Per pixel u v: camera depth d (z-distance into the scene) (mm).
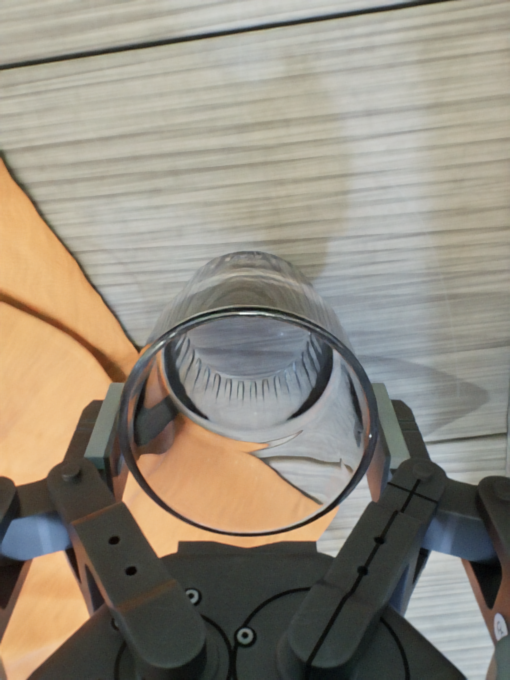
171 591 113
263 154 219
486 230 230
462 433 264
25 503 149
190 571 127
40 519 147
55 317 239
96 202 226
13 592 145
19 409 250
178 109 213
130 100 212
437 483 148
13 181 219
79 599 281
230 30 209
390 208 226
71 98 212
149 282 238
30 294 235
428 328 245
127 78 209
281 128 216
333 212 227
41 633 275
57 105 213
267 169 221
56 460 263
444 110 213
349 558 123
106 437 165
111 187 224
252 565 128
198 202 226
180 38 211
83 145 218
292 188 224
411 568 136
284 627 116
